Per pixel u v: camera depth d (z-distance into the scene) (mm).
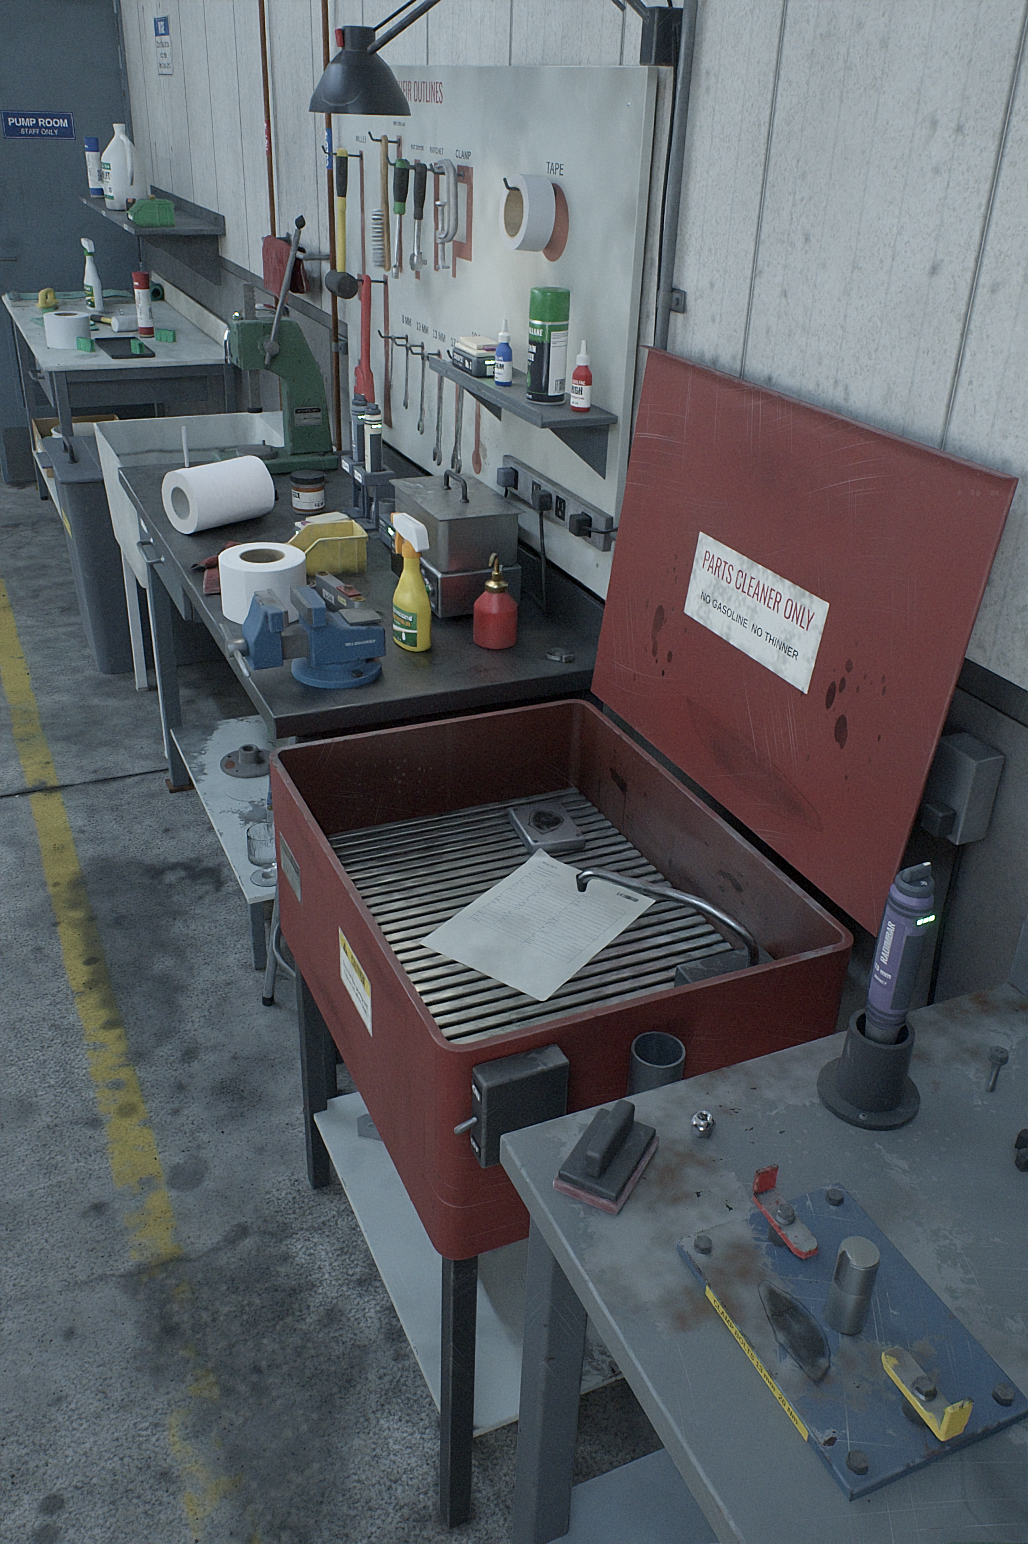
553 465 2251
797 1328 994
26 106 5429
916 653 1409
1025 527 1329
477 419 2529
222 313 4592
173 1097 2473
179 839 3310
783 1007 1500
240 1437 1859
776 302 1647
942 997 1579
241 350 2996
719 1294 1020
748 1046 1506
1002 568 1368
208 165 4402
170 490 2683
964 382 1373
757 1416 940
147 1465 1817
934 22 1326
